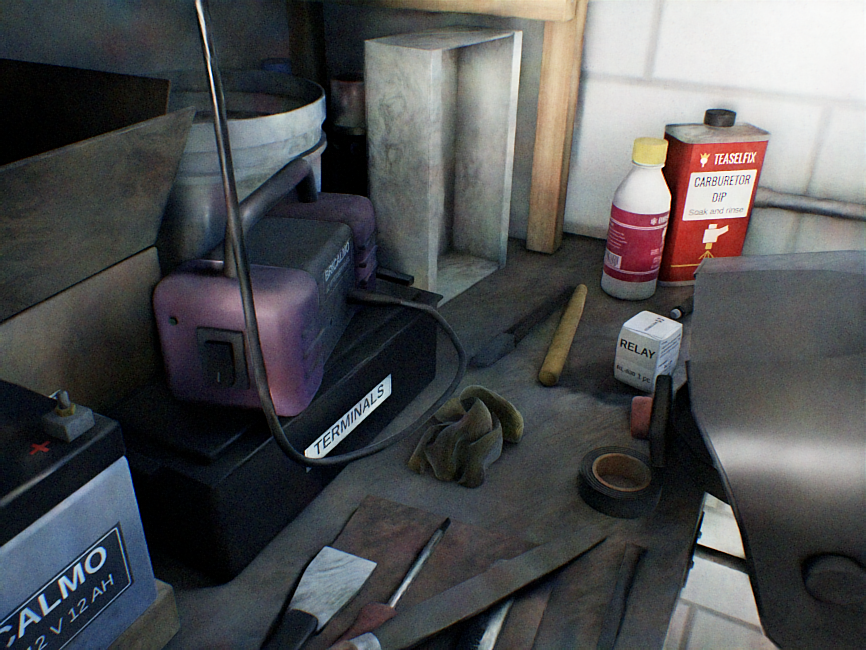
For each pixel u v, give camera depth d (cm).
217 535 47.3
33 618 35.3
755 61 85.8
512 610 47.4
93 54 74.7
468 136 89.2
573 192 102.3
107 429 37.0
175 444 47.3
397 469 59.8
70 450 35.4
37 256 42.1
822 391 44.2
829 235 90.3
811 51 82.9
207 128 60.0
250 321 38.3
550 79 87.2
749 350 47.7
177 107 79.5
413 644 41.5
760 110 87.7
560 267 93.8
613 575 50.7
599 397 69.1
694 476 54.7
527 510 56.0
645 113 93.6
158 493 48.3
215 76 32.5
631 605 48.6
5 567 33.2
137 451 47.5
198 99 79.9
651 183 80.2
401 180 76.7
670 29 88.3
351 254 57.2
